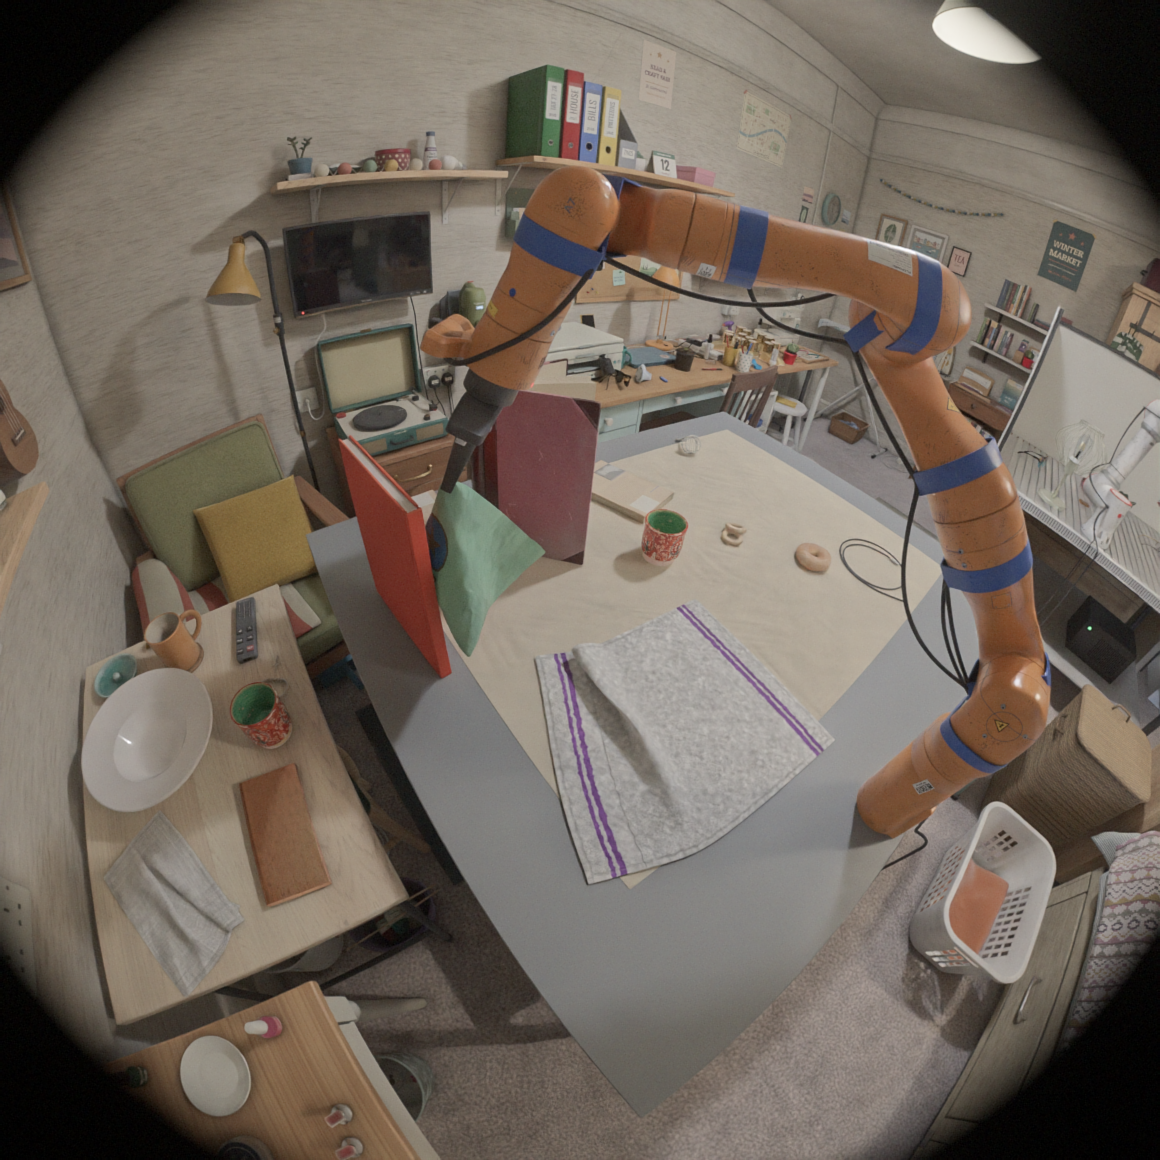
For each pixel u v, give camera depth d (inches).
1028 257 77.67
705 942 17.63
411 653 29.11
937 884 40.71
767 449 54.89
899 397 14.92
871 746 25.64
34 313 28.50
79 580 32.64
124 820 20.04
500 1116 26.32
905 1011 31.91
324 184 40.26
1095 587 78.07
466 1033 32.41
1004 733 14.13
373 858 22.17
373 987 34.52
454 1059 30.24
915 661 30.97
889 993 33.89
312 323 55.71
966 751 15.74
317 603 51.94
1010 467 64.62
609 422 70.31
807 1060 29.77
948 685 29.25
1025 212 72.25
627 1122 26.33
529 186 60.98
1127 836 27.91
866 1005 33.34
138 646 29.97
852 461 127.79
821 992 35.28
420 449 61.37
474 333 15.97
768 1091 27.79
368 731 56.77
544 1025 33.75
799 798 23.22
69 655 26.95
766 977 16.18
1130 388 55.37
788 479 49.63
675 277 74.30
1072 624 64.51
